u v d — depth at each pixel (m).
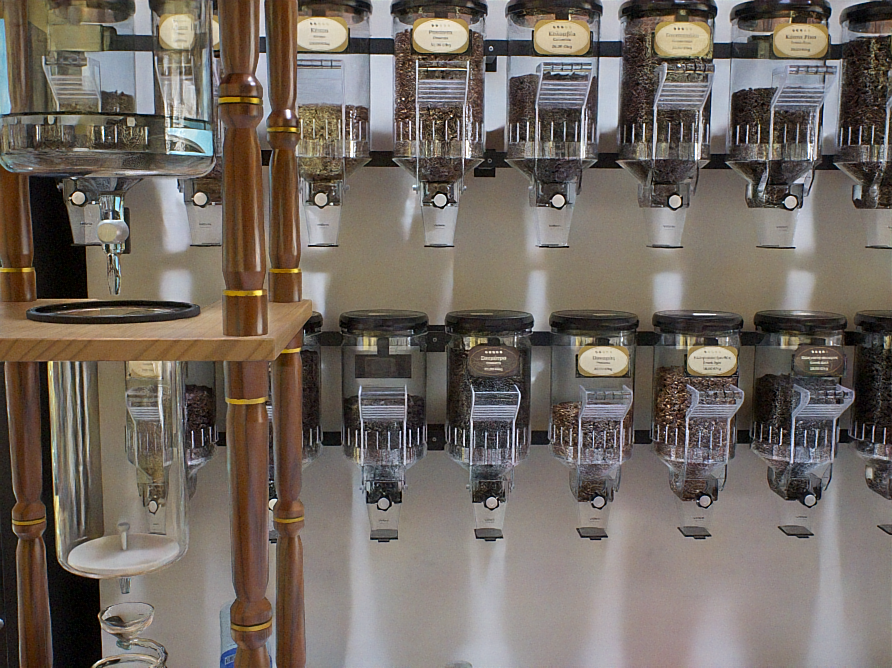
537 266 2.048
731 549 2.145
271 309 0.971
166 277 2.018
